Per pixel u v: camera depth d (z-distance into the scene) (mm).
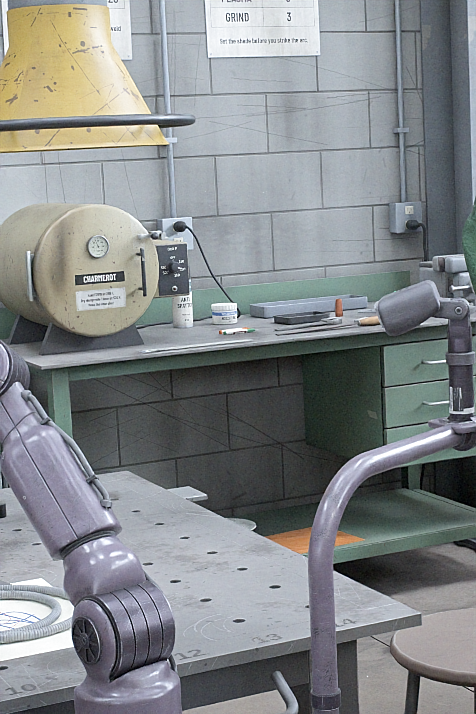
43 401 4743
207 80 4876
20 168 4630
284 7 4966
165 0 4782
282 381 5116
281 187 5036
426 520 4796
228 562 2037
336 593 1871
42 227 4130
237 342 4243
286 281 5082
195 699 1706
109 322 4177
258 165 4989
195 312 4906
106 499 1427
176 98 4834
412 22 5193
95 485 1432
